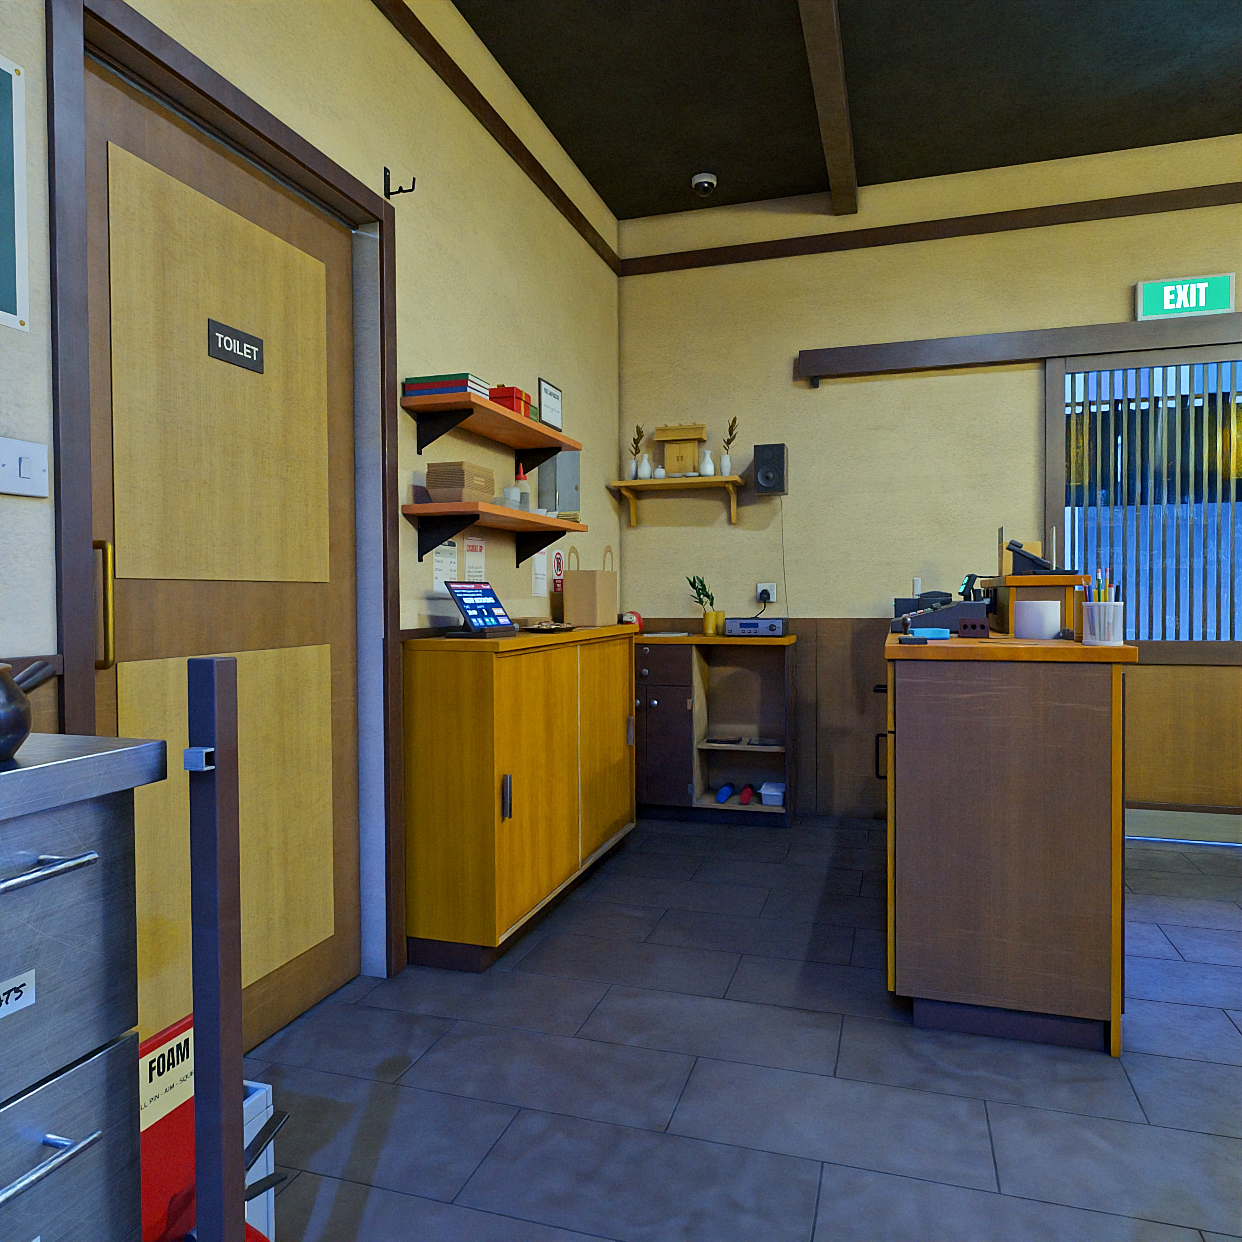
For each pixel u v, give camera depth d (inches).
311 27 83.59
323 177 84.40
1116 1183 61.75
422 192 102.96
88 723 59.90
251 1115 48.88
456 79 109.21
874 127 139.95
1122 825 78.69
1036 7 111.52
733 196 163.85
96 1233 33.74
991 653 80.55
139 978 68.28
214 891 35.42
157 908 69.94
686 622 171.51
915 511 158.56
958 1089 73.59
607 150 146.59
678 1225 57.94
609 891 123.44
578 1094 73.24
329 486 91.30
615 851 142.41
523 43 118.06
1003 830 80.90
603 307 165.54
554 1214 59.05
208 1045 35.65
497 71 122.14
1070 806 79.20
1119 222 148.01
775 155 148.66
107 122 65.80
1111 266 148.49
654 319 172.24
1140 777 147.29
